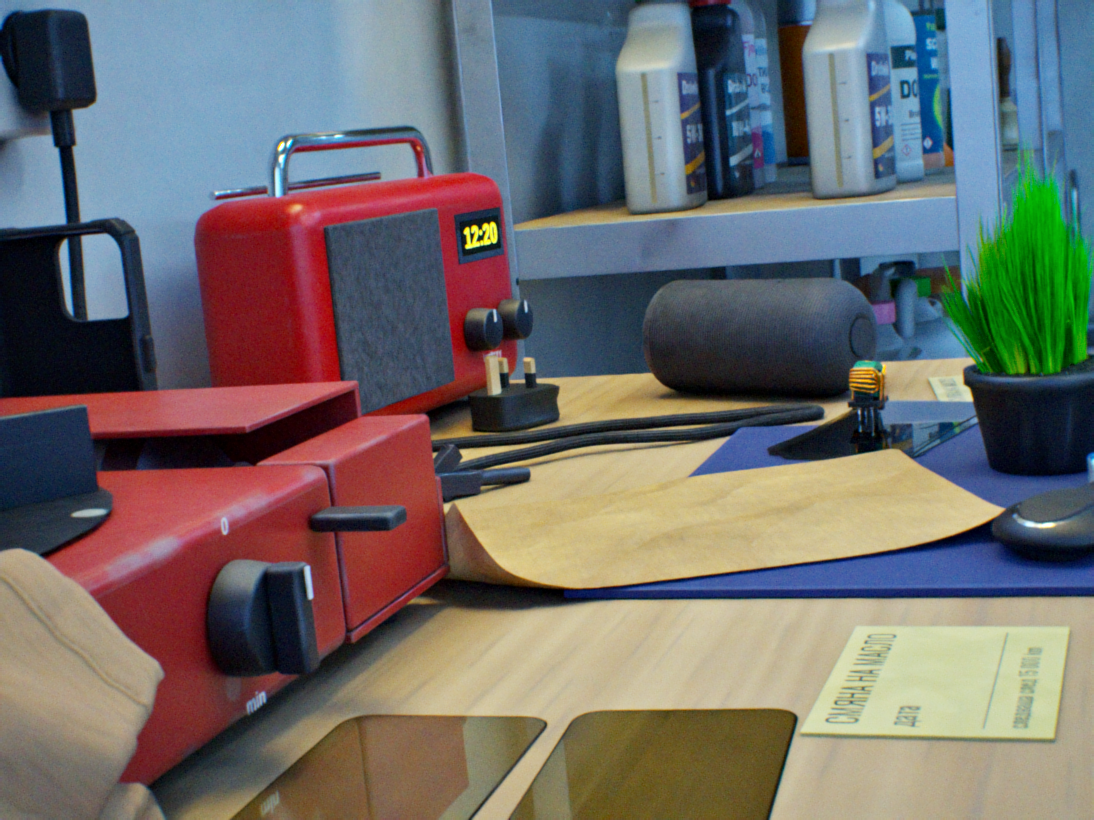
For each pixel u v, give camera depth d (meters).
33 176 0.904
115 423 0.599
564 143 1.784
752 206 1.454
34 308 0.744
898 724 0.475
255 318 0.935
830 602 0.604
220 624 0.474
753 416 0.983
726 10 1.660
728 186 1.625
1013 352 0.755
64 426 0.524
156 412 0.616
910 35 1.603
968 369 0.777
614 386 1.165
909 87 1.607
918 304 2.028
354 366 0.950
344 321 0.941
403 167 1.379
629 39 1.511
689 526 0.718
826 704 0.497
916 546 0.655
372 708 0.537
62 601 0.402
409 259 1.009
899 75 1.600
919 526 0.679
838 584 0.613
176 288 1.039
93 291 0.954
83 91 0.819
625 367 1.969
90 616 0.407
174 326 1.036
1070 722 0.466
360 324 0.957
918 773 0.442
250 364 0.943
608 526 0.738
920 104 1.718
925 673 0.515
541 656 0.574
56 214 0.923
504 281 1.130
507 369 1.054
